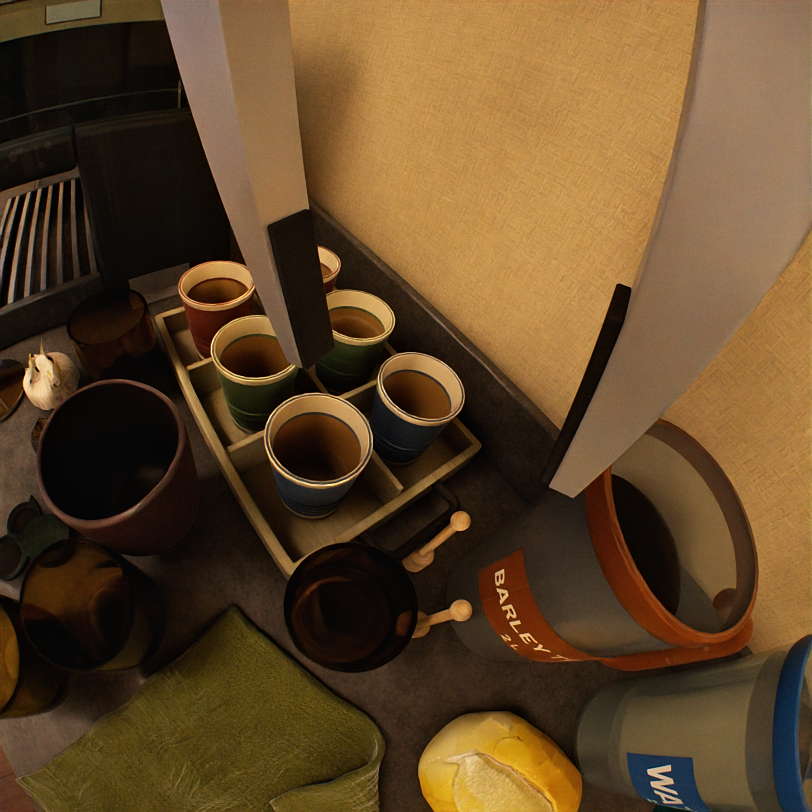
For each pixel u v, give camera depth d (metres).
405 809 0.164
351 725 0.196
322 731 0.188
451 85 0.267
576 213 0.248
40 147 0.184
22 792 0.278
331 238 0.438
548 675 0.256
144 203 0.304
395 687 0.226
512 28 0.203
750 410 0.200
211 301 0.338
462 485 0.357
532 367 0.337
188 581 0.229
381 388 0.275
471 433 0.355
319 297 0.071
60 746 0.113
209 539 0.254
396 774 0.182
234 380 0.244
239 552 0.257
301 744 0.178
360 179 0.403
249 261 0.063
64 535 0.198
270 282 0.063
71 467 0.174
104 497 0.205
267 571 0.255
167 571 0.227
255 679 0.198
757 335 0.182
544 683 0.250
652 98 0.168
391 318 0.331
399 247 0.403
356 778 0.160
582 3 0.159
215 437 0.274
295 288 0.064
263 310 0.356
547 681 0.252
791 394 0.174
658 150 0.183
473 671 0.247
